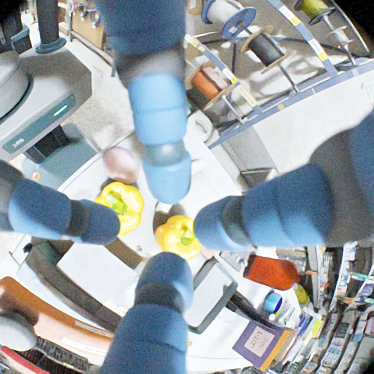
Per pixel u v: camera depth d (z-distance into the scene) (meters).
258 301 0.460
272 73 0.652
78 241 0.056
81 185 0.237
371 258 0.592
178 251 0.222
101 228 0.062
